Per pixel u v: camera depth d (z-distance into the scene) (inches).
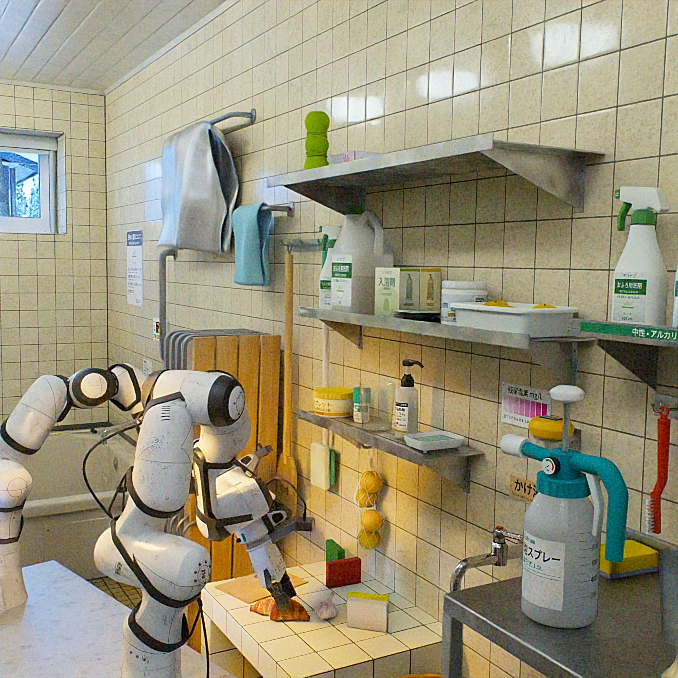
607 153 59.88
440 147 59.74
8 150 188.04
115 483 173.92
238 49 119.77
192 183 124.18
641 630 46.68
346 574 87.82
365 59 88.94
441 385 78.54
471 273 74.03
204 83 132.58
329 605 79.46
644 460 57.79
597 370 61.31
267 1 110.49
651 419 57.15
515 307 63.76
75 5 125.80
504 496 71.00
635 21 57.39
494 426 71.87
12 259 182.87
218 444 69.51
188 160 124.36
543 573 46.61
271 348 105.78
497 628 46.82
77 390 85.19
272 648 73.61
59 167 191.50
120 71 169.15
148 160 161.28
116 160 182.77
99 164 190.37
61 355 189.87
